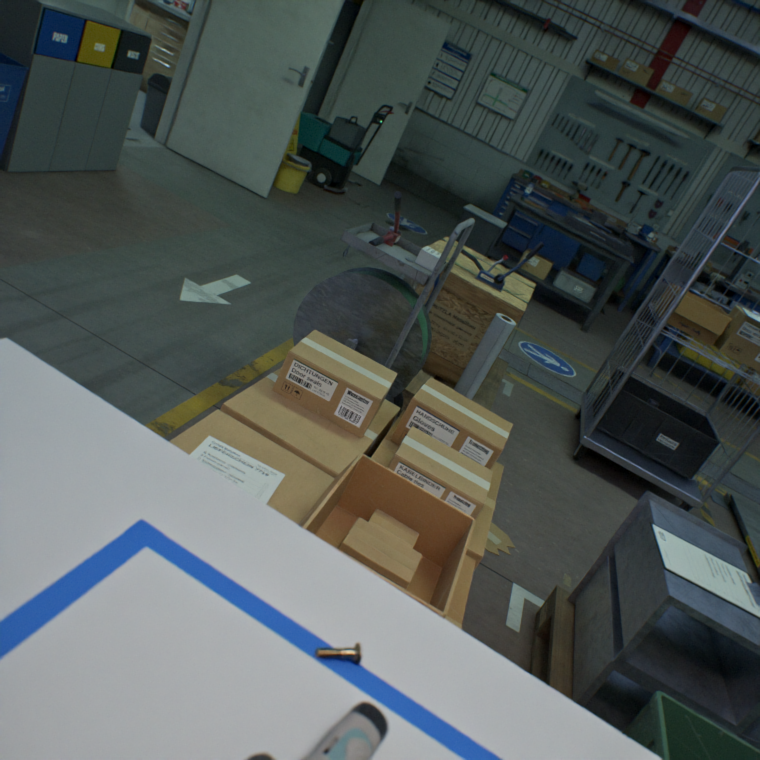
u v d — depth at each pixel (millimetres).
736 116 8259
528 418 4013
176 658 714
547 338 5831
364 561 1403
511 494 3100
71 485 861
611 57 8209
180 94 5656
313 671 776
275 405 1948
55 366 2431
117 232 3733
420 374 3469
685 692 1693
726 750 1539
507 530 2813
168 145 5767
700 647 1900
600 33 8415
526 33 8622
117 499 874
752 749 1521
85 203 3894
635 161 8654
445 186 9423
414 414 2021
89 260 3284
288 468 1710
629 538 2102
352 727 683
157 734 637
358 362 2105
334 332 2771
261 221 5119
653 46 8146
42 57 3591
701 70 8080
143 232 3898
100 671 666
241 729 678
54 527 792
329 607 873
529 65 8737
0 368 999
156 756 619
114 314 2938
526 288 3792
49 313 2717
